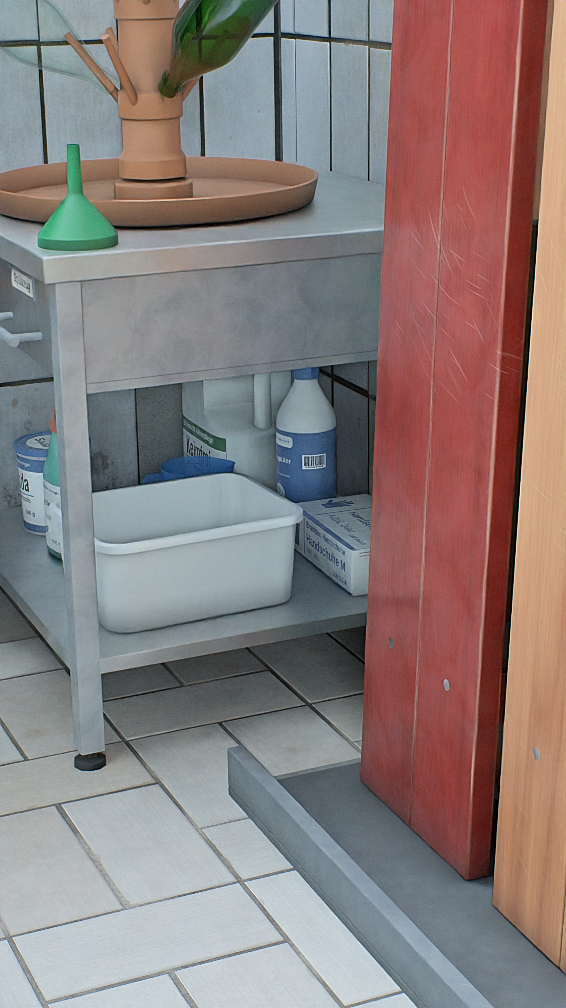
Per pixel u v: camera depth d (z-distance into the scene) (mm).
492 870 1824
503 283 1622
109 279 1965
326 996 1642
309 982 1664
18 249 1974
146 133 2188
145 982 1669
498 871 1735
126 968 1692
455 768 1798
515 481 1724
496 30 1592
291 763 2103
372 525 1922
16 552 2421
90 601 2033
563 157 1511
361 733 2179
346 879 1735
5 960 1709
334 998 1642
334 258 2071
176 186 2207
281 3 2672
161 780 2068
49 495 2372
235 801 2008
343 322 2100
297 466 2430
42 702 2282
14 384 2681
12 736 2191
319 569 2330
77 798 2029
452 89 1674
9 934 1756
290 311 2067
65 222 1929
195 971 1685
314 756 2120
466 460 1716
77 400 1958
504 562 1709
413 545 1837
